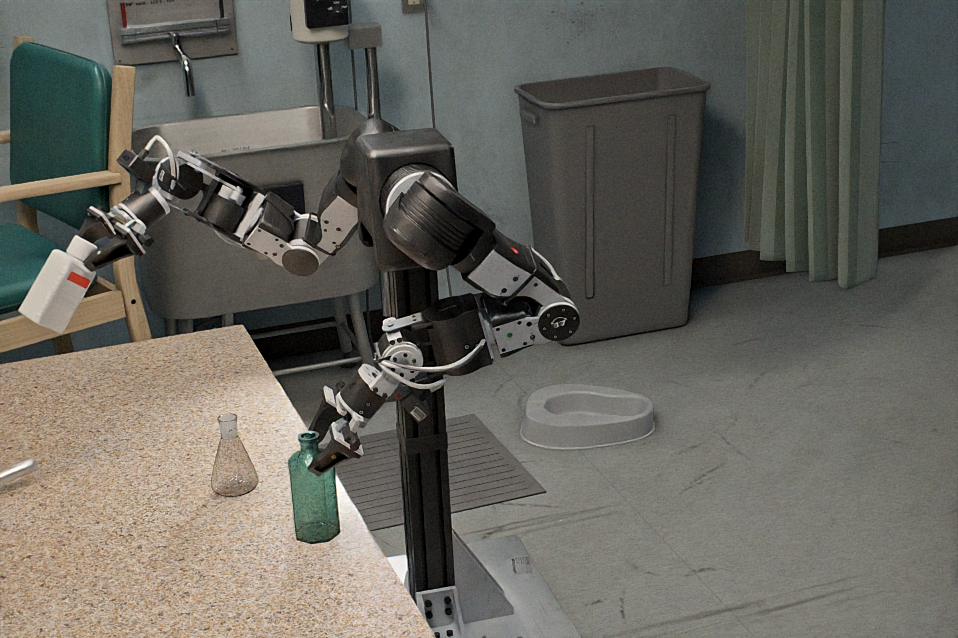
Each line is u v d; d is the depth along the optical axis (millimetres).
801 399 4190
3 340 3355
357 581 2027
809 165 4370
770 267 5101
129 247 2214
